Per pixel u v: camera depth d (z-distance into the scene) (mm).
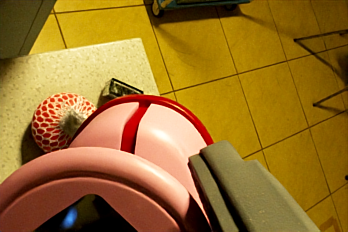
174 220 70
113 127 104
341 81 2311
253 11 1968
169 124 111
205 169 72
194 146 114
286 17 2116
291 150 1940
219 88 1738
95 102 435
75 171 70
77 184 70
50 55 415
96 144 103
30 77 399
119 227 70
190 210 70
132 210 70
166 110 124
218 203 62
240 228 55
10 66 389
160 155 102
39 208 71
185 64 1651
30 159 384
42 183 71
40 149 391
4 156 371
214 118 1689
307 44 2182
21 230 72
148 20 1582
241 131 1767
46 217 71
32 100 396
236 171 67
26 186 71
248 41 1905
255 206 57
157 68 1564
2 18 429
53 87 411
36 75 403
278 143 1895
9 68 388
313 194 1976
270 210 56
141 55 482
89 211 70
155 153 102
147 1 1596
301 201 1914
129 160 70
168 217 70
